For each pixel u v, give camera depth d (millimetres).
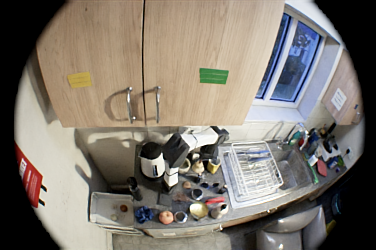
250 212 898
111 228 1170
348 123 918
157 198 915
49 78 382
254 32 399
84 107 511
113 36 359
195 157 1107
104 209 1085
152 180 979
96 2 265
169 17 351
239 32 399
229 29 392
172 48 421
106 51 387
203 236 1504
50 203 517
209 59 461
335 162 1098
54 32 275
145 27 361
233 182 1054
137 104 547
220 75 506
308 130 1393
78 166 973
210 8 341
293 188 1027
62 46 323
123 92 502
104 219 1023
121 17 323
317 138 1303
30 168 386
